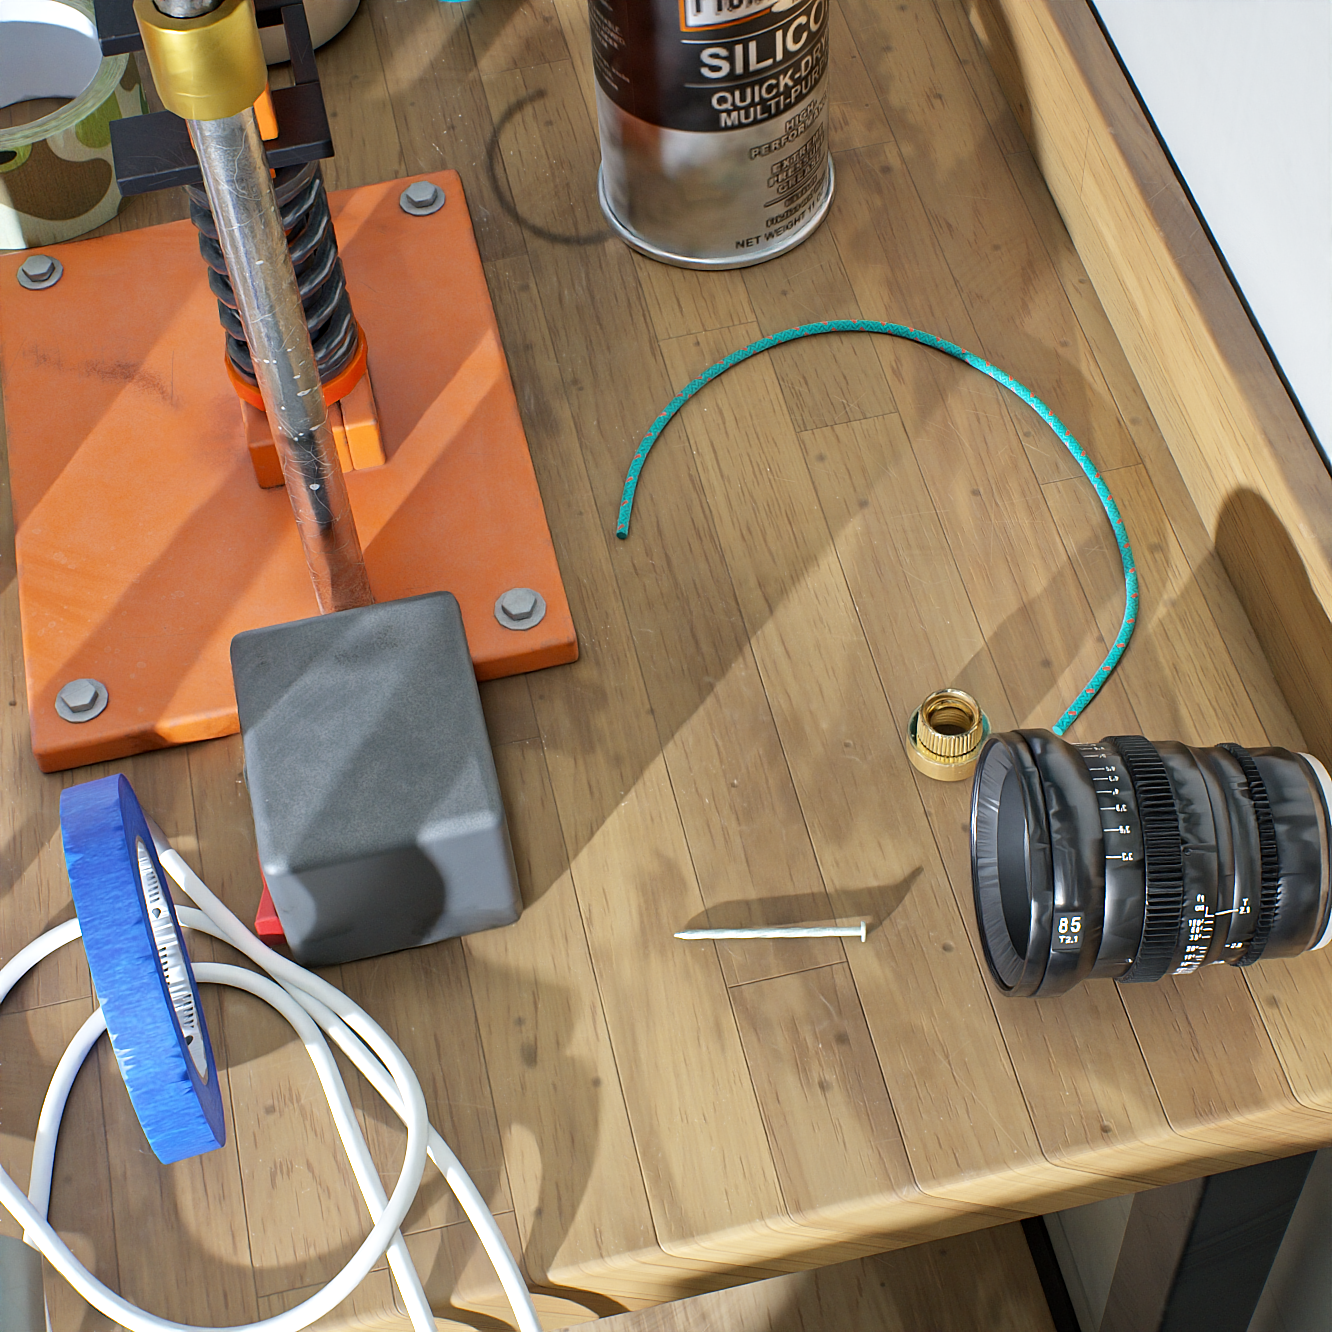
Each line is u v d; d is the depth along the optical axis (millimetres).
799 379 973
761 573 916
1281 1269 1088
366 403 921
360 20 1119
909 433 954
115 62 1024
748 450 953
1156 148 927
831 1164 773
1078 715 871
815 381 972
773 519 931
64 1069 799
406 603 827
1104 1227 1425
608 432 962
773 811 853
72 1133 793
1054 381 966
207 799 868
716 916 829
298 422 798
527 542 910
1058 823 744
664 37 919
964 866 836
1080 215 990
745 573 916
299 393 788
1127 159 924
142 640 892
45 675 885
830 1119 783
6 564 937
